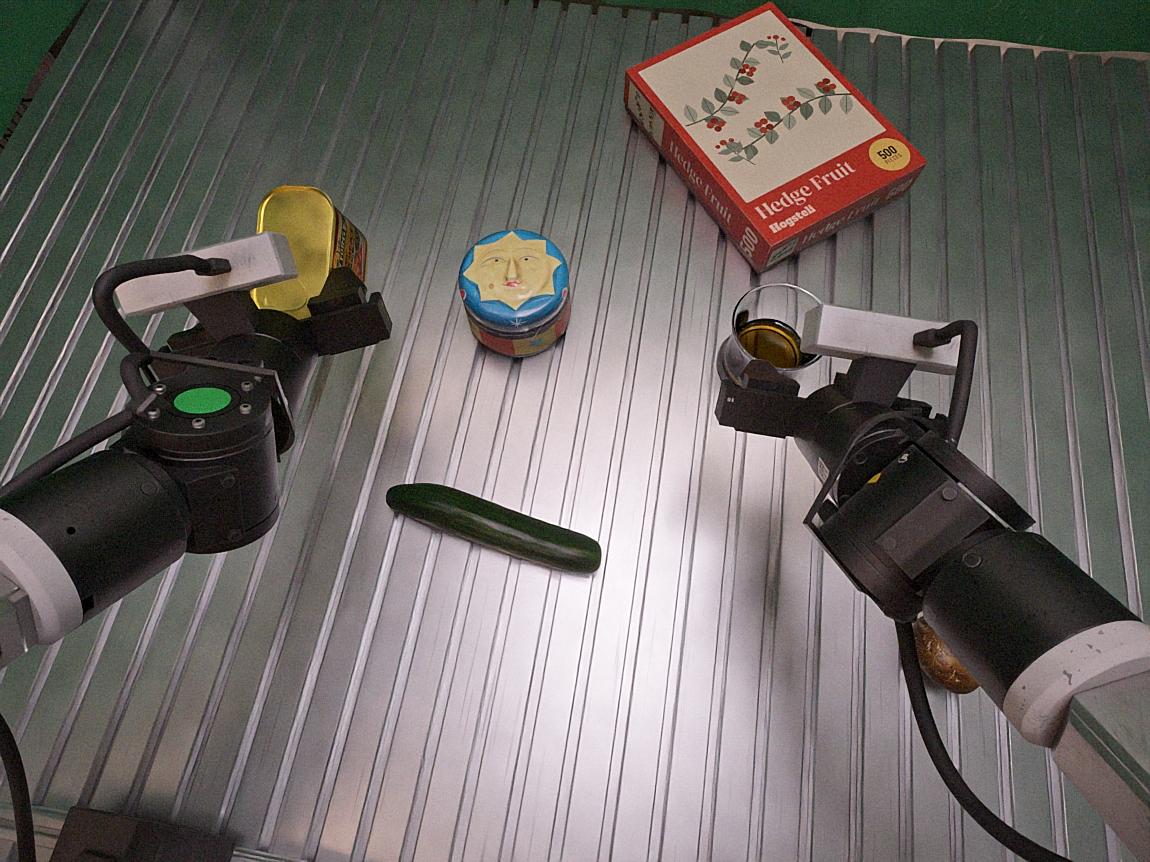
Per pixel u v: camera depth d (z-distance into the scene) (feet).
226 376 1.104
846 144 2.242
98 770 1.812
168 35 2.721
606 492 2.023
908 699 1.814
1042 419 2.071
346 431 2.148
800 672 1.831
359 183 2.444
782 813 1.715
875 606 1.887
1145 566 1.911
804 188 2.183
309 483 2.049
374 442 2.093
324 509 2.023
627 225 2.355
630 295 2.256
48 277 2.329
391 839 1.714
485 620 1.896
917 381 2.124
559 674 1.842
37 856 1.720
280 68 2.647
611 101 2.555
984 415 2.121
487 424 2.104
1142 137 2.437
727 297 2.245
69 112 2.589
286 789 1.759
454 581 1.936
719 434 2.076
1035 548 0.866
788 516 1.982
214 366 1.069
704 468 2.039
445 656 1.867
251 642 1.890
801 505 1.992
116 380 2.185
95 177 2.477
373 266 2.318
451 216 2.384
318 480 2.052
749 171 2.212
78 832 1.660
